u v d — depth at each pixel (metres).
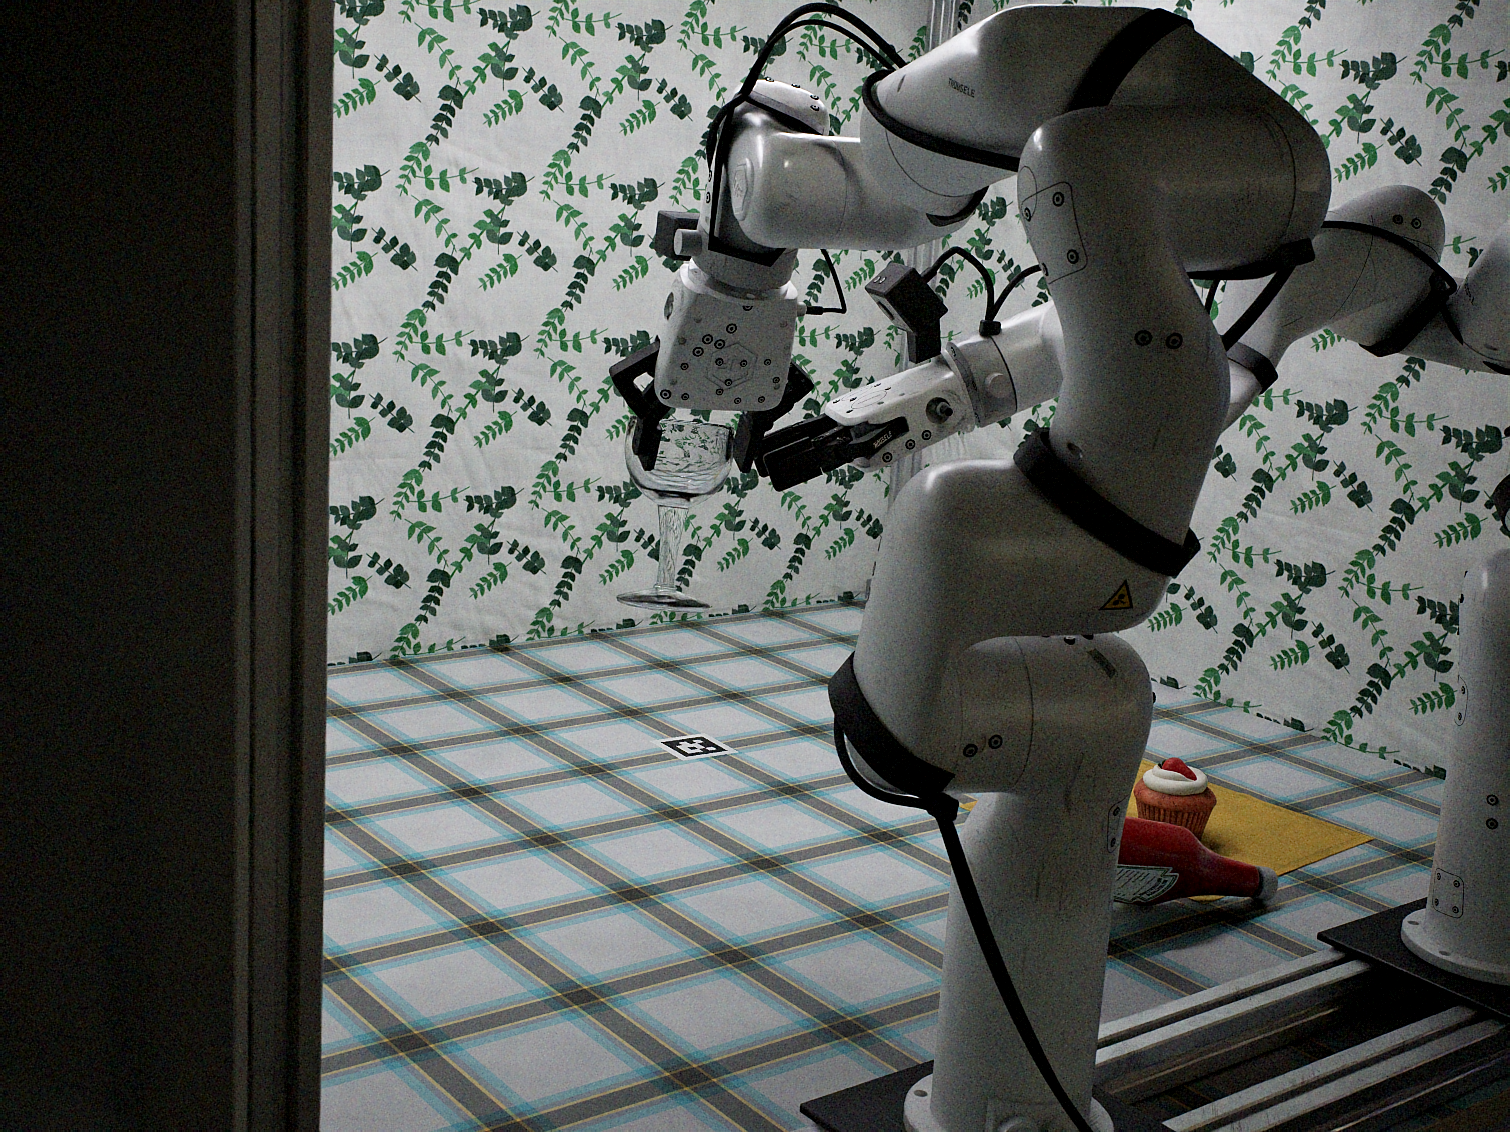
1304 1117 1.207
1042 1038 1.083
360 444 2.124
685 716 2.060
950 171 1.082
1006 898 1.068
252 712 0.687
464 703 2.056
